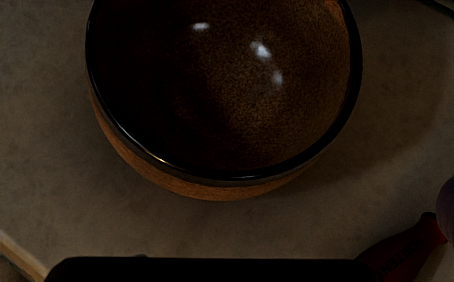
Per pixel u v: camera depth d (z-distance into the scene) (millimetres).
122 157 409
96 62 405
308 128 431
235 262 86
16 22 470
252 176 377
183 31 456
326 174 465
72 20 475
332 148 470
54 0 478
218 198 402
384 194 465
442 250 459
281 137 441
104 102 379
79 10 478
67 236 434
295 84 450
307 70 446
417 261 433
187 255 440
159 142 435
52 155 448
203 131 447
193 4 452
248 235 447
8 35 467
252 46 460
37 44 467
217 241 444
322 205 458
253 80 459
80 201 441
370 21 500
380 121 480
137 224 441
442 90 492
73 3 479
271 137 444
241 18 457
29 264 430
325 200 460
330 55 431
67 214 438
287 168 381
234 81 459
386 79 489
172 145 438
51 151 448
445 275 454
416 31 503
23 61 463
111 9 415
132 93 440
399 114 483
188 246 441
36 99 457
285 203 456
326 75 433
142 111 440
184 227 444
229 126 450
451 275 455
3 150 445
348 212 459
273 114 451
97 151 452
